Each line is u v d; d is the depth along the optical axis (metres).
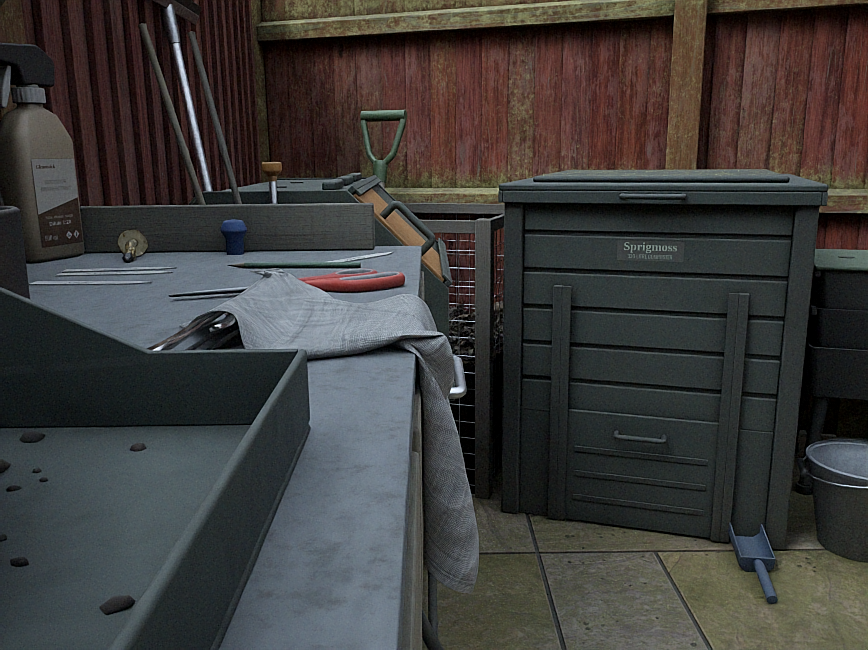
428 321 0.629
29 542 0.248
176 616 0.166
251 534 0.236
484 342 2.174
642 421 2.012
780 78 2.545
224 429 0.347
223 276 0.806
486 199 2.892
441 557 0.519
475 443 2.251
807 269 1.808
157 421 0.351
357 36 2.938
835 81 2.504
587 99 2.756
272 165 1.227
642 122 2.715
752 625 1.669
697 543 2.015
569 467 2.103
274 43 3.077
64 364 0.345
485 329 2.165
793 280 1.823
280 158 3.177
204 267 0.871
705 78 2.621
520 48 2.786
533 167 2.859
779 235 1.833
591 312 2.006
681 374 1.967
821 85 2.515
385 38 2.930
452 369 0.516
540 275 2.026
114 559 0.237
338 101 3.042
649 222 1.911
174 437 0.338
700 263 1.895
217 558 0.198
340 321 0.552
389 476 0.307
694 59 2.521
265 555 0.248
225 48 2.526
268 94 3.128
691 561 1.928
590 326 2.014
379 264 0.879
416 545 0.312
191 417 0.351
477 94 2.873
